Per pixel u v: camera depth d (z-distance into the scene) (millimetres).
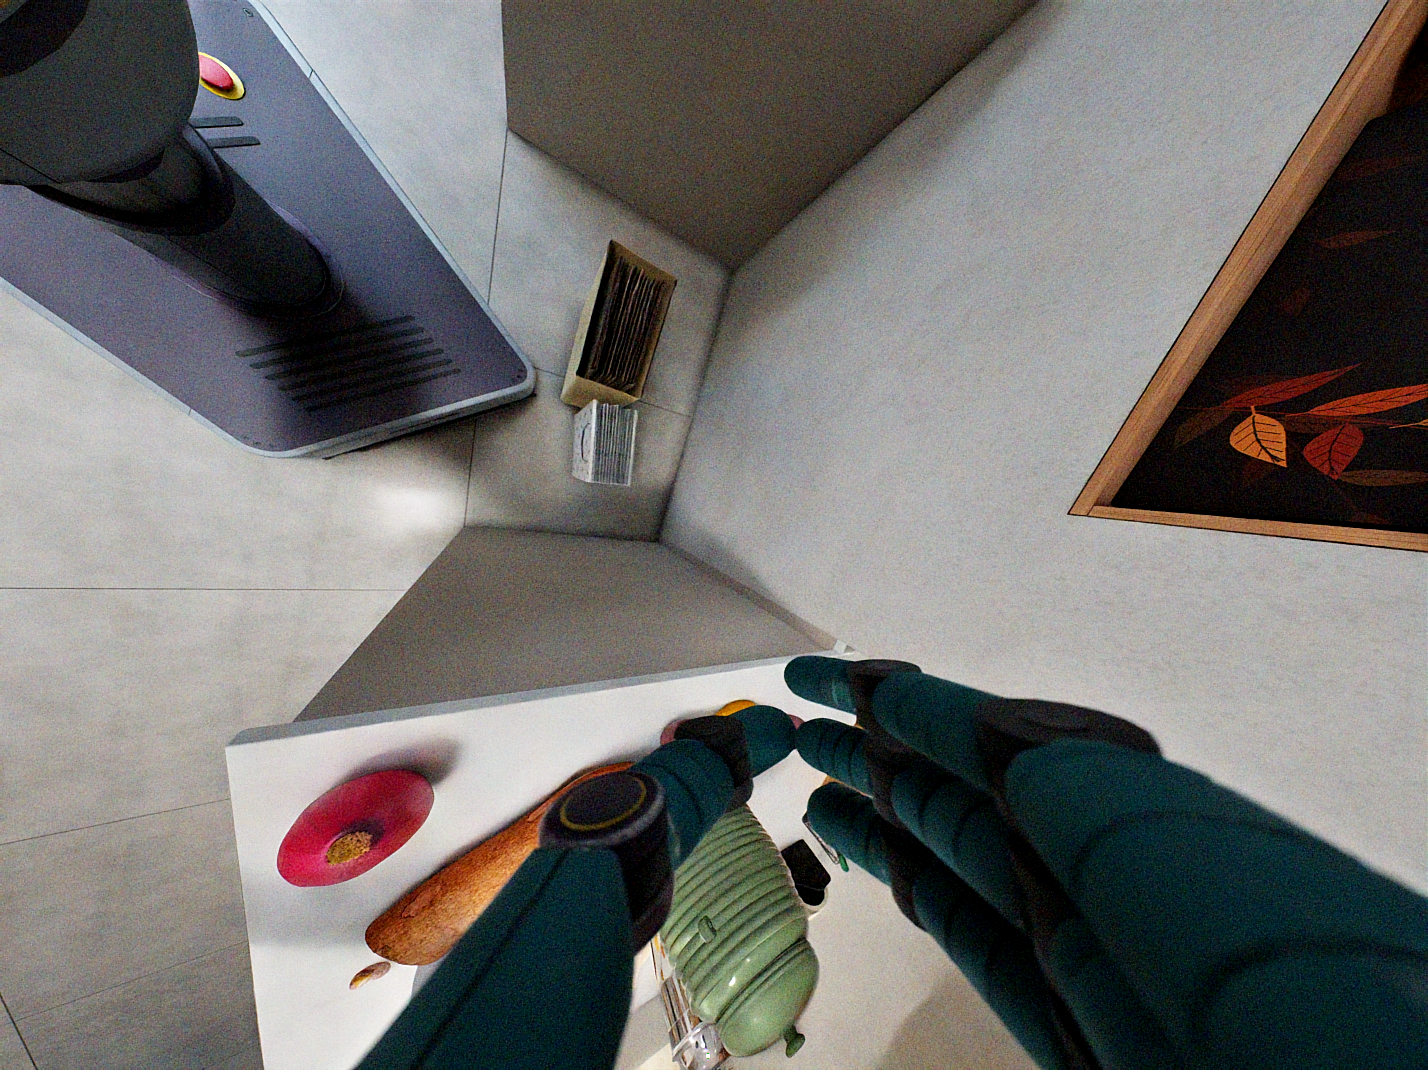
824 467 630
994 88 459
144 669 798
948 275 480
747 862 382
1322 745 226
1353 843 214
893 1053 721
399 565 951
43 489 642
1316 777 226
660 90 610
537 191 793
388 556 932
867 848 118
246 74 442
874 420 552
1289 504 269
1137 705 292
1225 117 293
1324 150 255
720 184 773
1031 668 353
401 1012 52
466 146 718
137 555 726
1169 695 279
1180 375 300
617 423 785
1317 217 283
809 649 571
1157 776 50
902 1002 719
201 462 718
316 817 222
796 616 649
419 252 570
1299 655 236
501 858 314
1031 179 409
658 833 90
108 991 1028
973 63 488
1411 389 239
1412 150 255
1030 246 401
